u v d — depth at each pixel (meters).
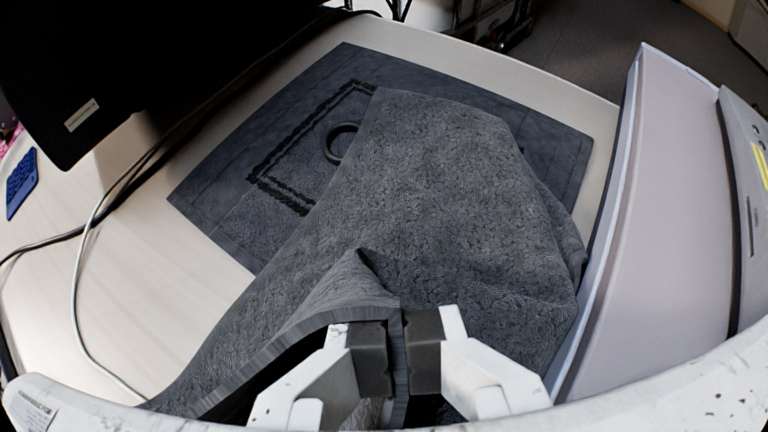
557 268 0.169
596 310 0.136
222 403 0.116
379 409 0.093
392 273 0.174
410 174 0.227
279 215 0.236
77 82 0.165
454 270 0.191
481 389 0.058
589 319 0.139
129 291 0.211
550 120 0.278
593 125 0.281
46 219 0.251
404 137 0.240
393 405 0.084
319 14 0.402
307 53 0.350
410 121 0.241
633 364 0.115
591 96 0.303
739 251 0.127
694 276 0.132
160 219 0.244
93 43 0.162
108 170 0.278
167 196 0.250
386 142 0.243
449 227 0.202
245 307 0.195
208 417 0.114
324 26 0.372
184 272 0.219
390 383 0.080
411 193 0.218
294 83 0.315
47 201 0.264
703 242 0.141
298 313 0.112
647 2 2.138
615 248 0.150
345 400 0.075
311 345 0.164
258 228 0.231
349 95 0.300
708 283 0.129
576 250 0.181
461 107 0.239
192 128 0.298
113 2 0.157
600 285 0.147
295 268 0.205
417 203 0.210
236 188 0.251
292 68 0.336
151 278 0.217
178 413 0.155
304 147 0.269
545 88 0.308
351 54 0.337
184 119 0.302
